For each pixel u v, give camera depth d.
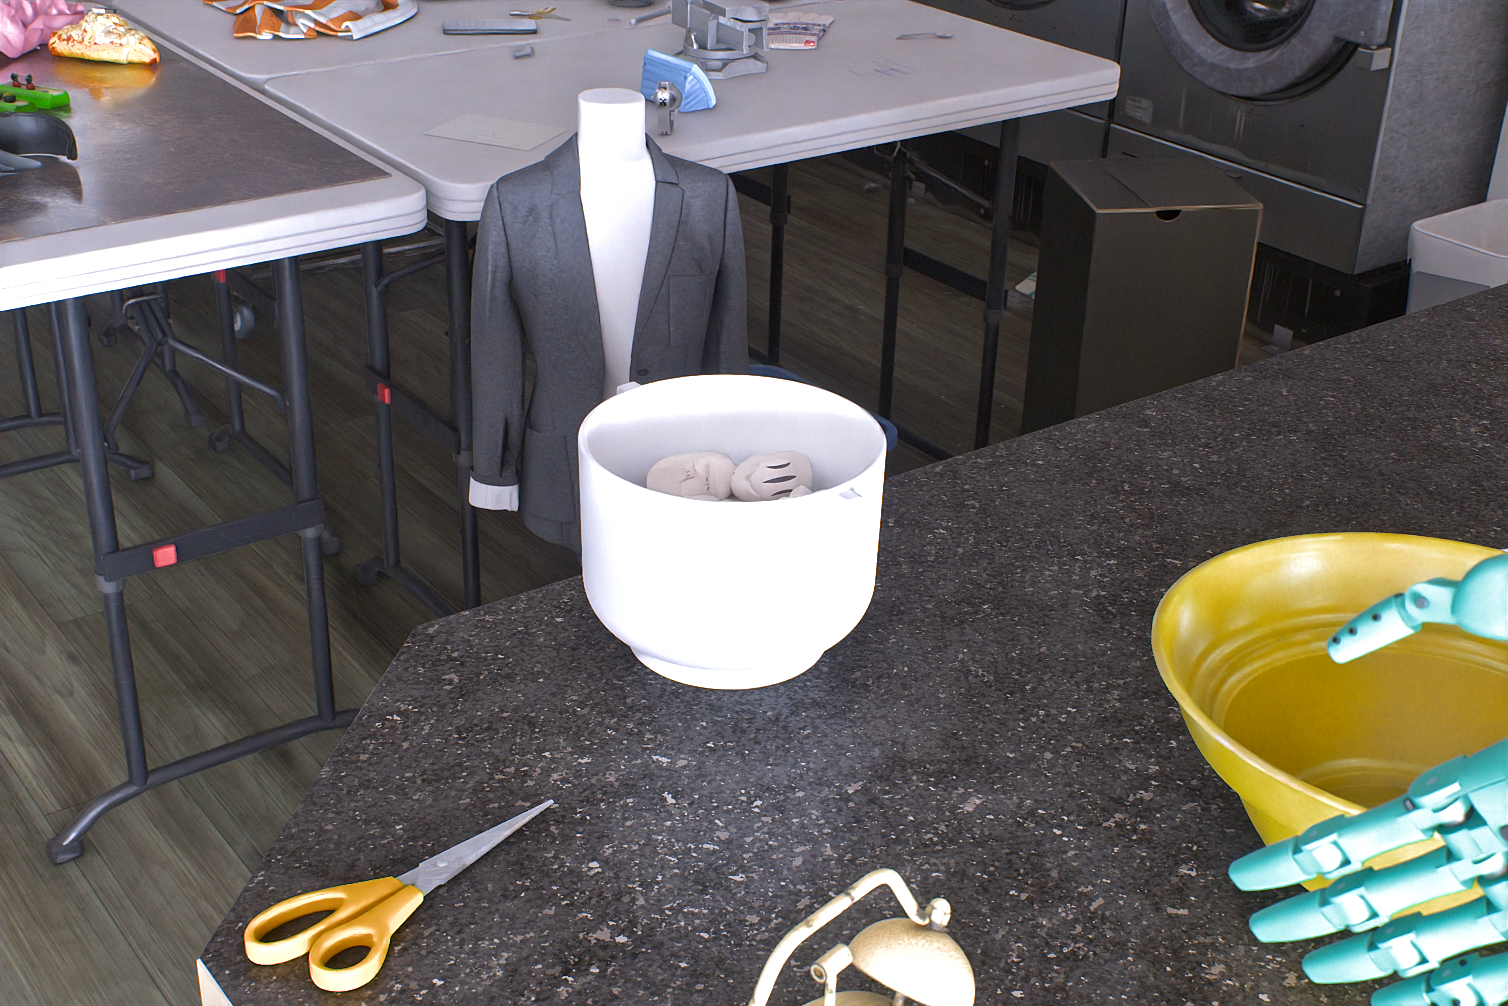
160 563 2.420
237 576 3.220
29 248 2.156
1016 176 4.816
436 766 1.162
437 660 1.271
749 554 1.166
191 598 3.151
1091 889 1.075
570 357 2.270
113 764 2.729
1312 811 0.958
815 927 0.693
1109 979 1.008
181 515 3.410
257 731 2.812
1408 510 1.510
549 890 1.060
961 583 1.384
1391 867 0.597
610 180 2.224
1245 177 4.177
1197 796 1.157
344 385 3.941
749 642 1.196
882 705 1.237
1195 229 3.209
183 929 2.416
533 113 2.710
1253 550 1.163
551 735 1.196
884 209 5.070
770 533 1.162
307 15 3.072
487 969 1.001
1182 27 4.142
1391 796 1.156
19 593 3.150
